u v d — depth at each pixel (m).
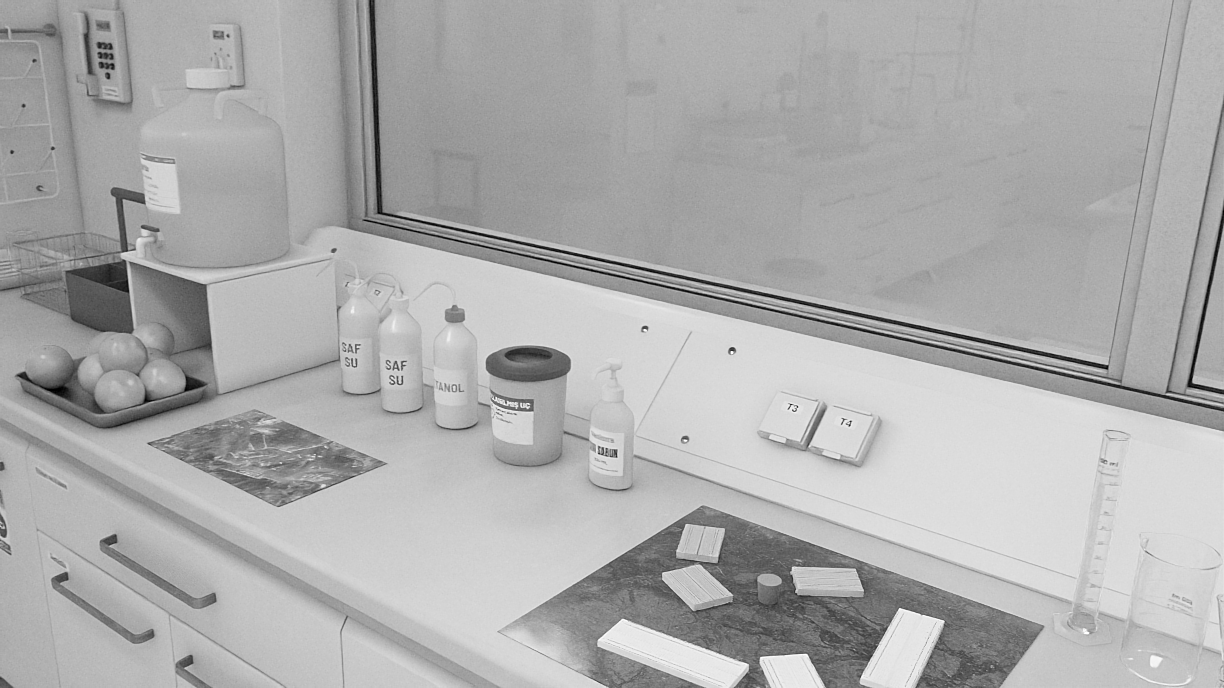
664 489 1.648
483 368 2.005
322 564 1.408
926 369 1.649
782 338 1.777
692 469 1.701
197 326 2.204
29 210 2.886
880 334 1.770
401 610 1.317
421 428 1.848
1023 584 1.401
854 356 1.699
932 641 1.261
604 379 1.873
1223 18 1.382
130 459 1.694
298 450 1.742
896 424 1.600
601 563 1.429
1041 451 1.489
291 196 2.403
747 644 1.259
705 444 1.716
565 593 1.353
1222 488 1.367
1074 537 1.407
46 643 2.135
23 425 1.879
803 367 1.722
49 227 2.937
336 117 2.455
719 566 1.429
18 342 2.217
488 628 1.276
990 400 1.563
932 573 1.429
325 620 1.492
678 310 1.917
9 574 2.173
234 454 1.720
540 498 1.606
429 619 1.293
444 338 1.807
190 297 2.178
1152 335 1.520
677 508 1.588
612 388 1.609
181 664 1.746
